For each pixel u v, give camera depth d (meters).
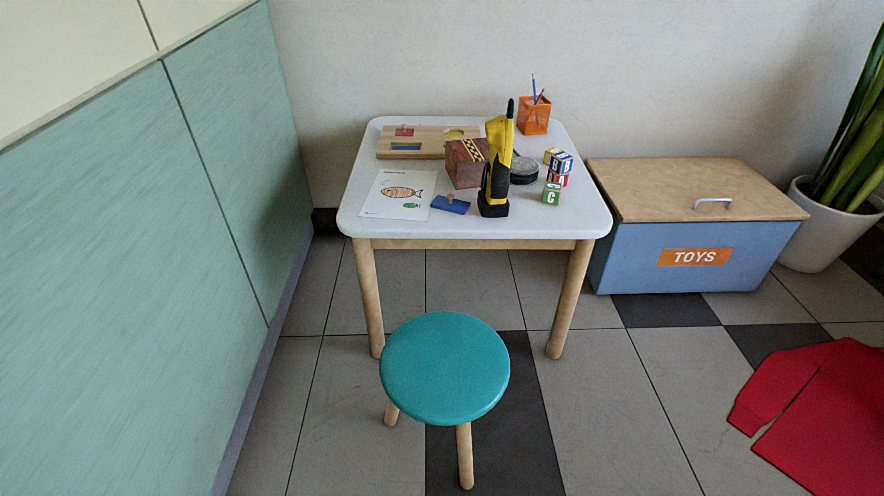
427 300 1.360
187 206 0.748
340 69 1.262
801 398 1.096
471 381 0.806
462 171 0.953
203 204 0.801
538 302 1.357
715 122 1.418
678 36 1.241
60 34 0.495
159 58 0.690
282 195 1.231
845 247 1.382
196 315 0.771
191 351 0.753
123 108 0.596
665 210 1.193
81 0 0.526
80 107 0.525
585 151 1.468
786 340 1.247
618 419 1.051
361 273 0.976
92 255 0.537
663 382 1.133
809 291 1.407
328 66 1.256
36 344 0.459
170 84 0.714
